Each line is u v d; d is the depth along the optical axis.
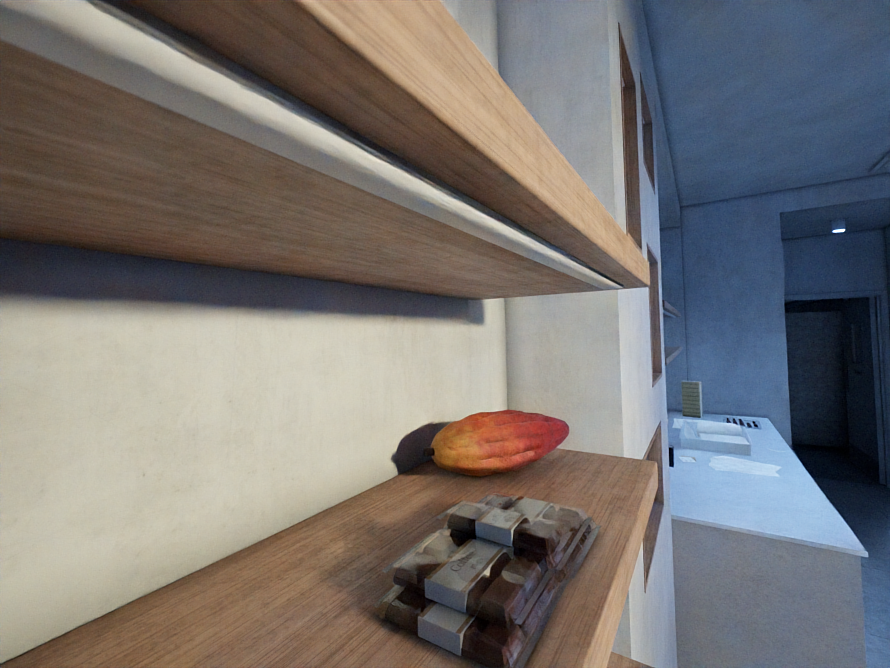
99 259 0.310
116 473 0.314
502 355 0.974
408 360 0.630
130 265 0.327
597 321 0.876
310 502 0.466
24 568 0.270
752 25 1.702
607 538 0.398
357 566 0.359
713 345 3.998
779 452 2.696
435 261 0.380
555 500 0.492
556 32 0.938
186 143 0.143
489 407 0.905
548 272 0.463
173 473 0.348
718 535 1.735
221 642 0.272
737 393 3.887
